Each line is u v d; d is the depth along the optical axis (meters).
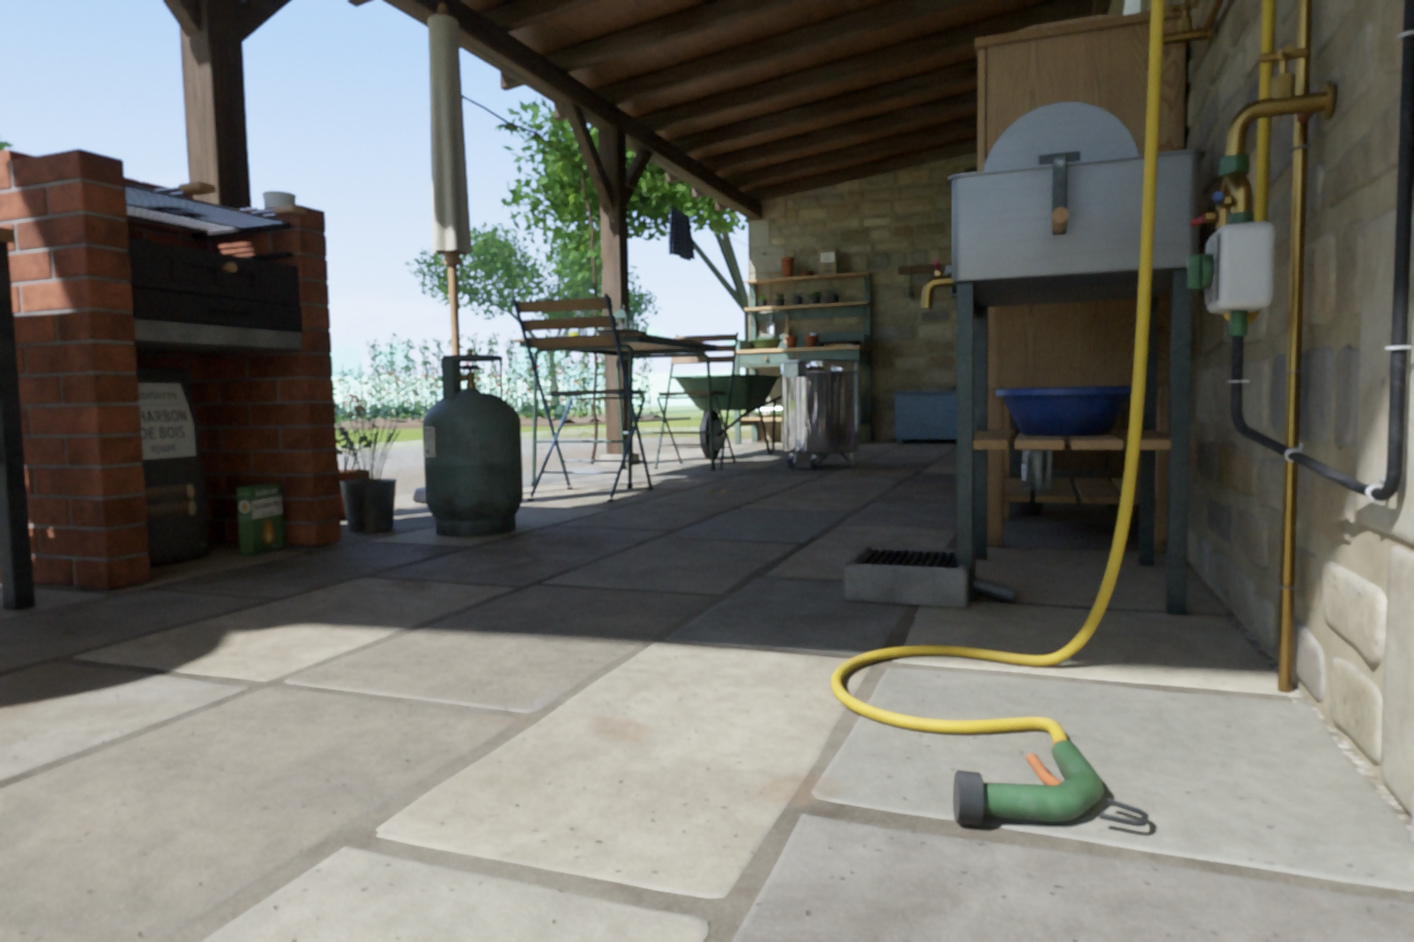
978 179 1.671
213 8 2.845
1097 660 1.352
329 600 1.879
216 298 2.266
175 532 2.353
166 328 2.144
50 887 0.762
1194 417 2.053
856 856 0.788
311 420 2.559
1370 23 0.961
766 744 1.050
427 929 0.691
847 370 5.037
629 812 0.882
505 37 4.392
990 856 0.784
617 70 5.338
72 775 0.997
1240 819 0.843
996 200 1.662
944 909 0.704
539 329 3.694
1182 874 0.748
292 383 2.564
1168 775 0.942
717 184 7.269
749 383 6.025
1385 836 0.806
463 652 1.464
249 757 1.040
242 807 0.909
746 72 5.618
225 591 1.989
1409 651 0.835
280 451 2.605
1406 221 0.815
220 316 2.278
